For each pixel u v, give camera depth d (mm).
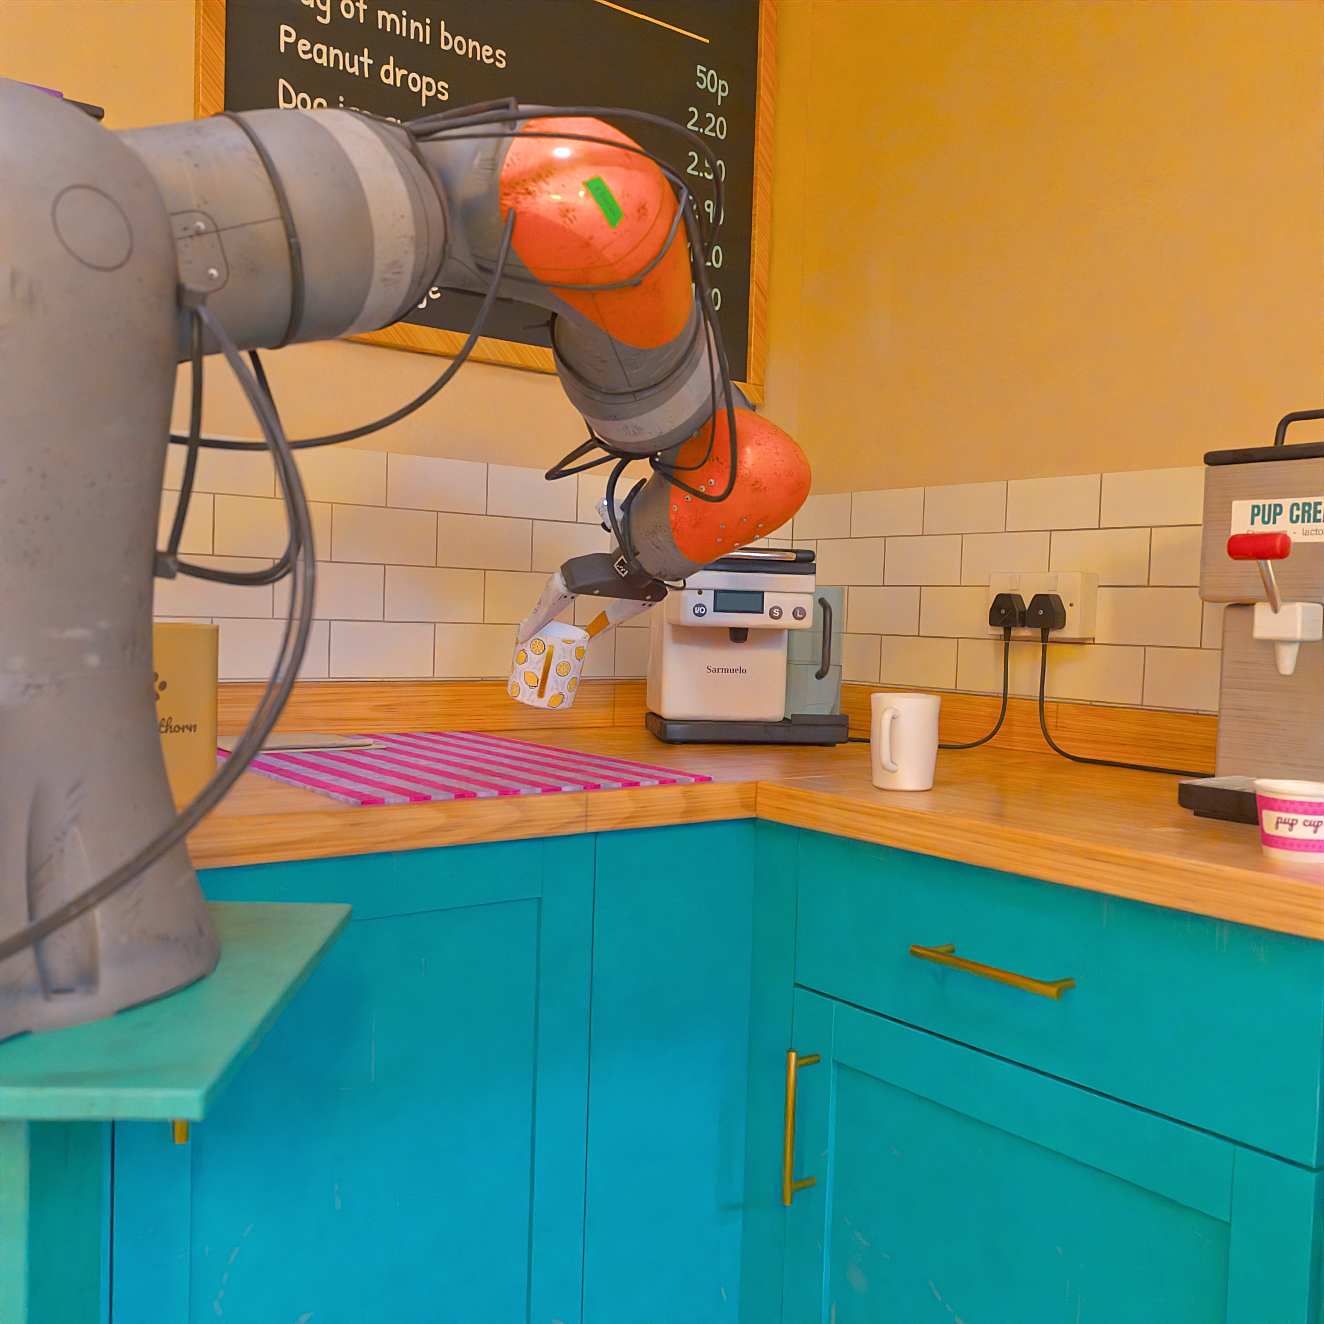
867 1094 1278
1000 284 1817
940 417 1904
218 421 1572
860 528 2023
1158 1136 1019
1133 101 1651
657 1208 1349
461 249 926
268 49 1569
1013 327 1800
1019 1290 1134
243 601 1596
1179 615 1595
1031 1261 1124
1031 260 1775
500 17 1757
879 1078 1255
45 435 579
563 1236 1273
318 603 1655
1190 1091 997
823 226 2096
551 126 889
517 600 1833
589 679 1924
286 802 1110
